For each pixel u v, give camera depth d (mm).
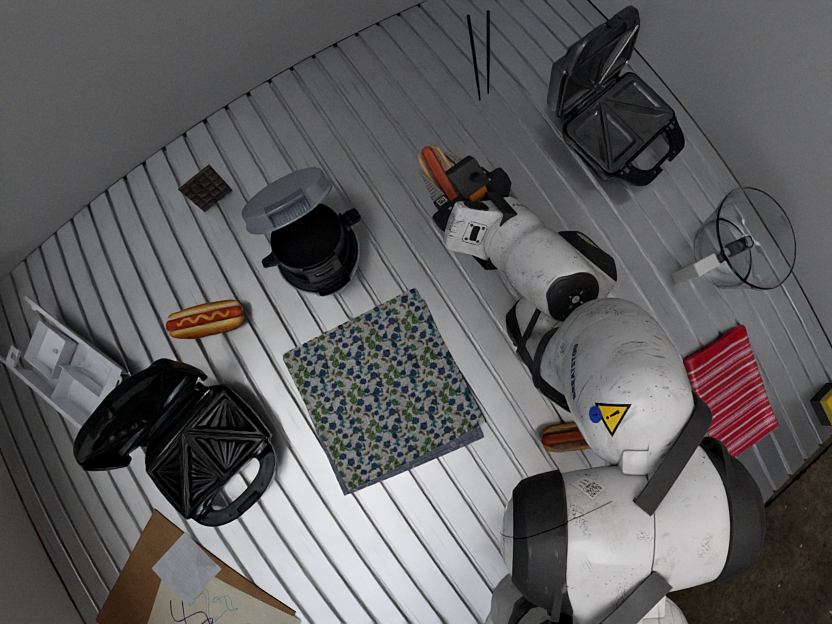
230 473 780
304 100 948
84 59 609
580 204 927
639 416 336
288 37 871
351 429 851
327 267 749
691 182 923
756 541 293
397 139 934
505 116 941
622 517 315
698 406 343
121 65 672
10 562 723
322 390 861
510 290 902
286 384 877
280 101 950
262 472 790
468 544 823
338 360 868
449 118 940
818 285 838
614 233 906
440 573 815
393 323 878
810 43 592
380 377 864
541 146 932
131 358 872
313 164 926
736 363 856
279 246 790
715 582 310
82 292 891
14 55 527
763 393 840
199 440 795
